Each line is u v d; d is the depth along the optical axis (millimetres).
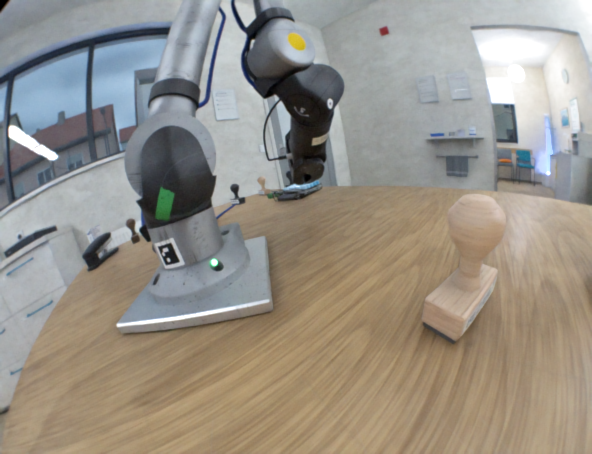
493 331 74
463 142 1767
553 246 107
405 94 2006
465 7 857
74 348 96
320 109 222
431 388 63
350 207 358
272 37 153
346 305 130
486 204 67
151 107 124
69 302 179
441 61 1486
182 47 114
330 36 2225
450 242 174
